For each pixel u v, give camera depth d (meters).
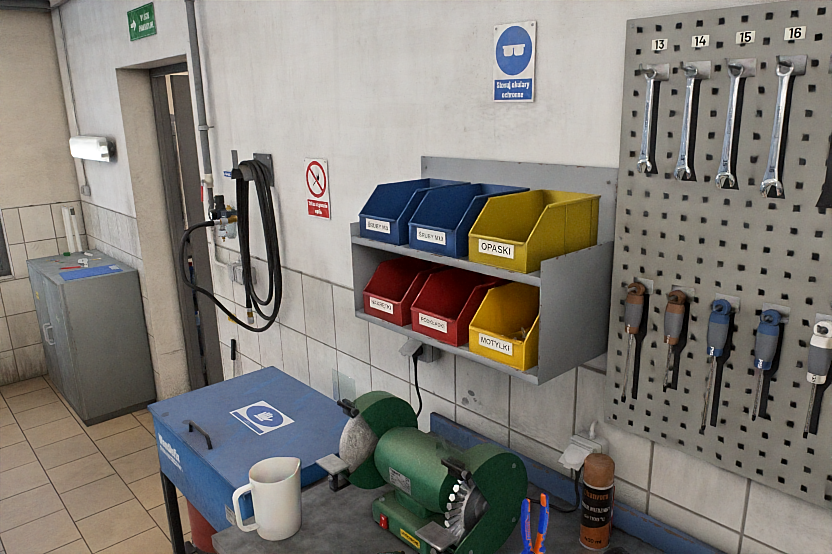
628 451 1.389
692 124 1.120
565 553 1.334
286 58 2.106
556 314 1.213
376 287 1.626
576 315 1.261
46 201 4.333
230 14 2.331
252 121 2.365
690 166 1.138
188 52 2.665
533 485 1.577
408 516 1.373
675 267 1.199
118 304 3.737
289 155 2.214
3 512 2.947
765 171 1.045
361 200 1.948
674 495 1.322
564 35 1.303
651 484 1.360
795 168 1.010
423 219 1.439
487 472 1.223
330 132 2.000
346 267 2.085
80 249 4.402
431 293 1.500
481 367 1.691
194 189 3.717
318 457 1.724
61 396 4.170
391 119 1.767
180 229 3.762
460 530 1.240
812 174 0.993
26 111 4.153
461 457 1.235
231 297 2.826
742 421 1.160
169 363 3.904
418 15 1.607
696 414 1.227
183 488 1.956
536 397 1.563
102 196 4.050
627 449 1.389
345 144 1.953
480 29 1.466
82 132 4.112
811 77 0.967
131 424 3.771
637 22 1.158
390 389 2.031
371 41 1.764
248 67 2.308
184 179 3.675
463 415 1.786
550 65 1.343
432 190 1.441
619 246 1.281
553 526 1.421
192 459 1.828
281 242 2.382
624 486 1.415
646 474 1.365
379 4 1.708
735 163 1.078
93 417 3.758
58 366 3.995
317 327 2.302
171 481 2.042
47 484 3.169
